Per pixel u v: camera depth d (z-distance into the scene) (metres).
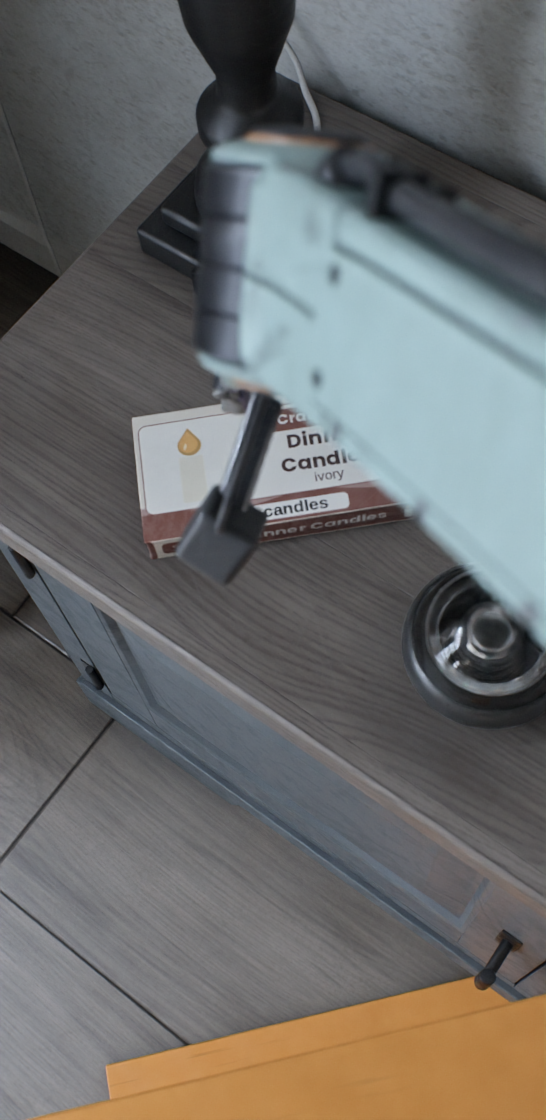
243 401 0.524
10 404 0.806
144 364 0.812
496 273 0.186
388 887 1.067
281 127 0.269
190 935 1.189
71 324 0.832
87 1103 1.129
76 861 1.229
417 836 0.827
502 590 0.184
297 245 0.242
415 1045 0.592
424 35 0.839
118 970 1.179
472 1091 0.581
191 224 0.807
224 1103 0.587
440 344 0.194
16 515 0.769
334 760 0.686
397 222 0.220
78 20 1.093
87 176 1.322
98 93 1.171
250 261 0.259
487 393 0.183
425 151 0.876
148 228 0.830
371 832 0.913
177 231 0.827
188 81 1.060
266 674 0.709
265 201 0.253
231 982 1.166
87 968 1.182
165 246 0.824
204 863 1.218
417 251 0.204
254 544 0.403
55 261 1.480
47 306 0.840
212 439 0.752
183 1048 1.131
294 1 0.665
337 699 0.699
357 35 0.881
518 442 0.176
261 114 0.727
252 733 0.899
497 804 0.665
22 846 1.240
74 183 1.356
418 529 0.743
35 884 1.222
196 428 0.756
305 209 0.238
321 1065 0.591
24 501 0.773
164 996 1.165
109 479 0.775
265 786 1.077
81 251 1.489
